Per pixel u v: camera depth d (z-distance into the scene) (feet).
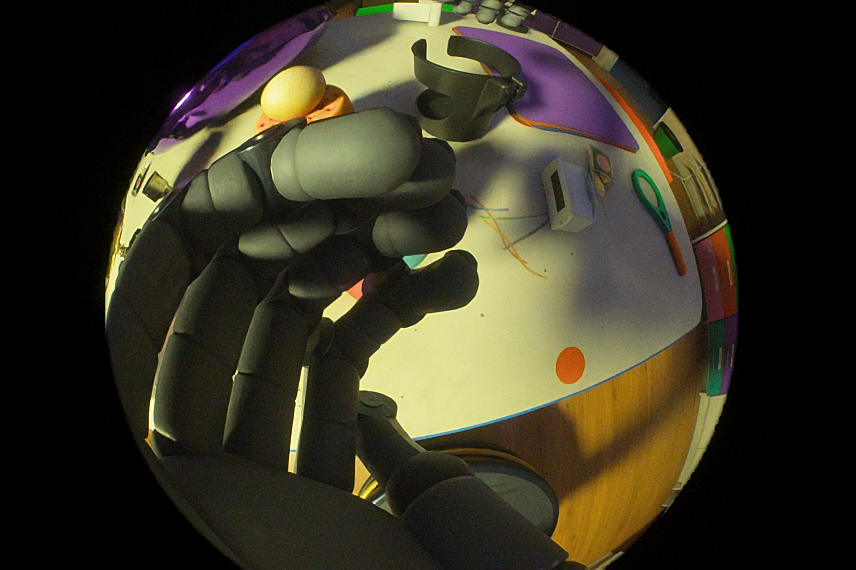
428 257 0.753
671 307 0.799
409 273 0.254
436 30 0.965
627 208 0.840
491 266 0.761
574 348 0.745
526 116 0.829
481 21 0.345
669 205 0.886
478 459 1.799
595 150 0.817
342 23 0.977
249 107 0.811
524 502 1.697
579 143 0.867
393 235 0.208
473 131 0.749
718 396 1.924
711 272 2.461
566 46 4.079
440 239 0.201
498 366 0.726
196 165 0.758
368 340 0.254
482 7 0.293
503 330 0.739
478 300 0.746
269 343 0.182
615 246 0.806
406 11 0.846
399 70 0.867
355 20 0.987
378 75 0.856
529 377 0.726
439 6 0.743
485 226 0.777
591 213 0.691
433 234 0.198
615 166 0.870
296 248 0.171
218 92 0.449
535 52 0.957
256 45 0.354
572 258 0.784
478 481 0.180
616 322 0.767
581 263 0.784
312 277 0.212
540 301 0.757
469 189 0.791
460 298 0.232
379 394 0.311
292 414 0.182
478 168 0.805
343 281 0.224
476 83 0.519
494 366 0.725
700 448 1.982
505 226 0.781
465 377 0.717
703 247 2.597
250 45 0.325
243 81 0.505
